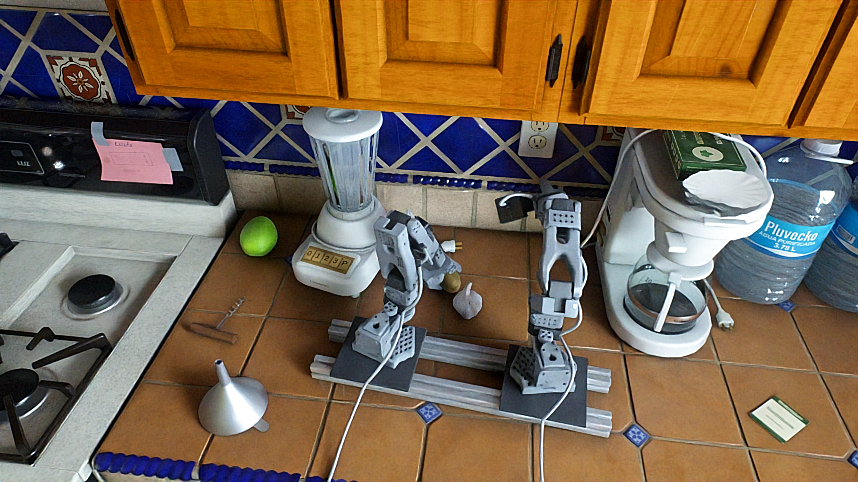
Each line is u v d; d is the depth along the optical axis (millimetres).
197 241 1293
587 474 878
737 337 1088
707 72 724
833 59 689
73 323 1135
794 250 1054
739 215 825
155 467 881
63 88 1221
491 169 1221
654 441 922
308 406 964
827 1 649
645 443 921
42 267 1224
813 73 711
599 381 971
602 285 1168
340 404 967
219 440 916
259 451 902
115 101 1229
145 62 797
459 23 712
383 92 782
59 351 1015
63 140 1175
